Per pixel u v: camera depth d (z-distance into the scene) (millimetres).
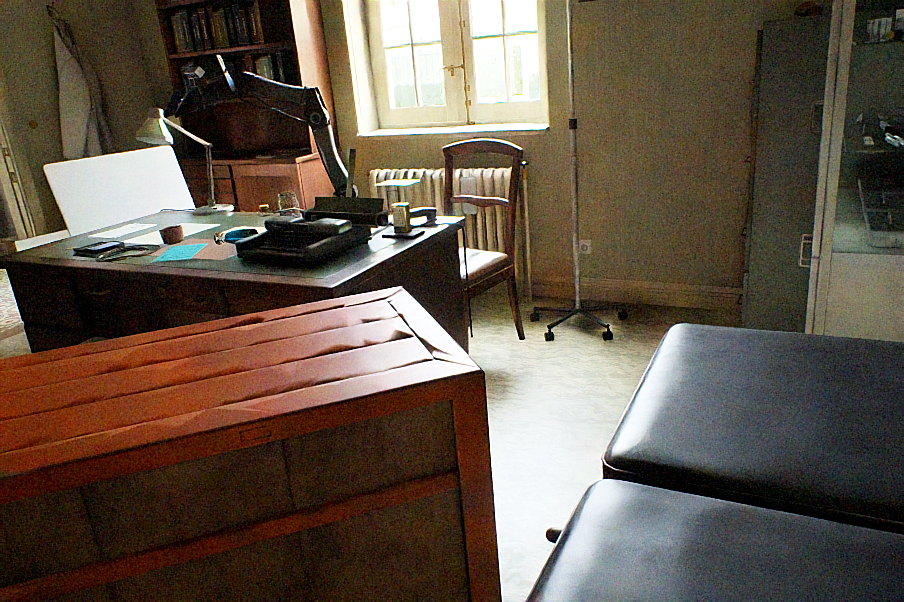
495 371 3035
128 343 1125
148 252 2340
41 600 822
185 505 845
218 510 861
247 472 859
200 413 864
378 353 997
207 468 841
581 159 3575
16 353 3771
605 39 3329
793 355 1258
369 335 1067
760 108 2652
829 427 1020
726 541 814
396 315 1142
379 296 1244
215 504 857
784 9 2964
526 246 3878
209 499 853
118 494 815
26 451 810
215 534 862
